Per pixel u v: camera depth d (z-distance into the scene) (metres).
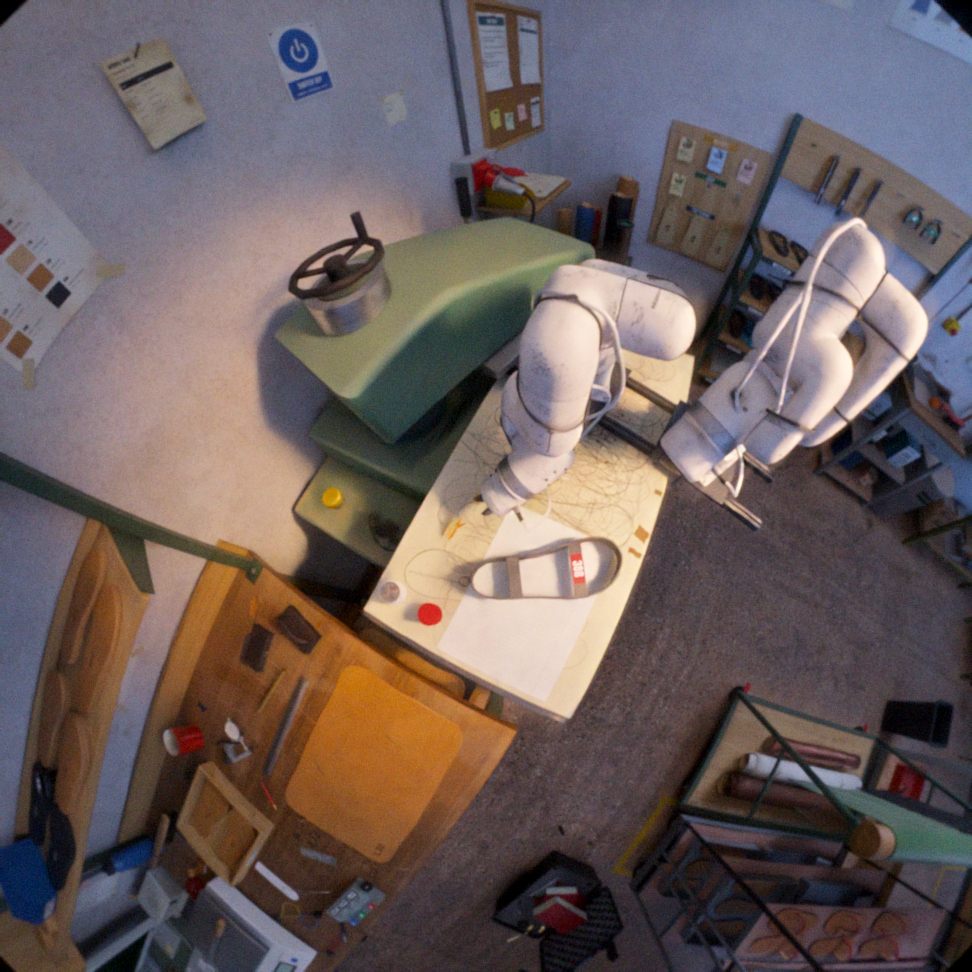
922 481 0.923
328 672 0.643
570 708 0.495
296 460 0.871
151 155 0.197
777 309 0.240
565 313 0.280
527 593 0.575
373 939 0.783
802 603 1.277
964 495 0.926
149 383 0.408
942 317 0.557
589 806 1.093
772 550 1.411
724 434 0.326
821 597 1.261
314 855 0.459
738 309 1.478
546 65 0.735
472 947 0.760
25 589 0.236
